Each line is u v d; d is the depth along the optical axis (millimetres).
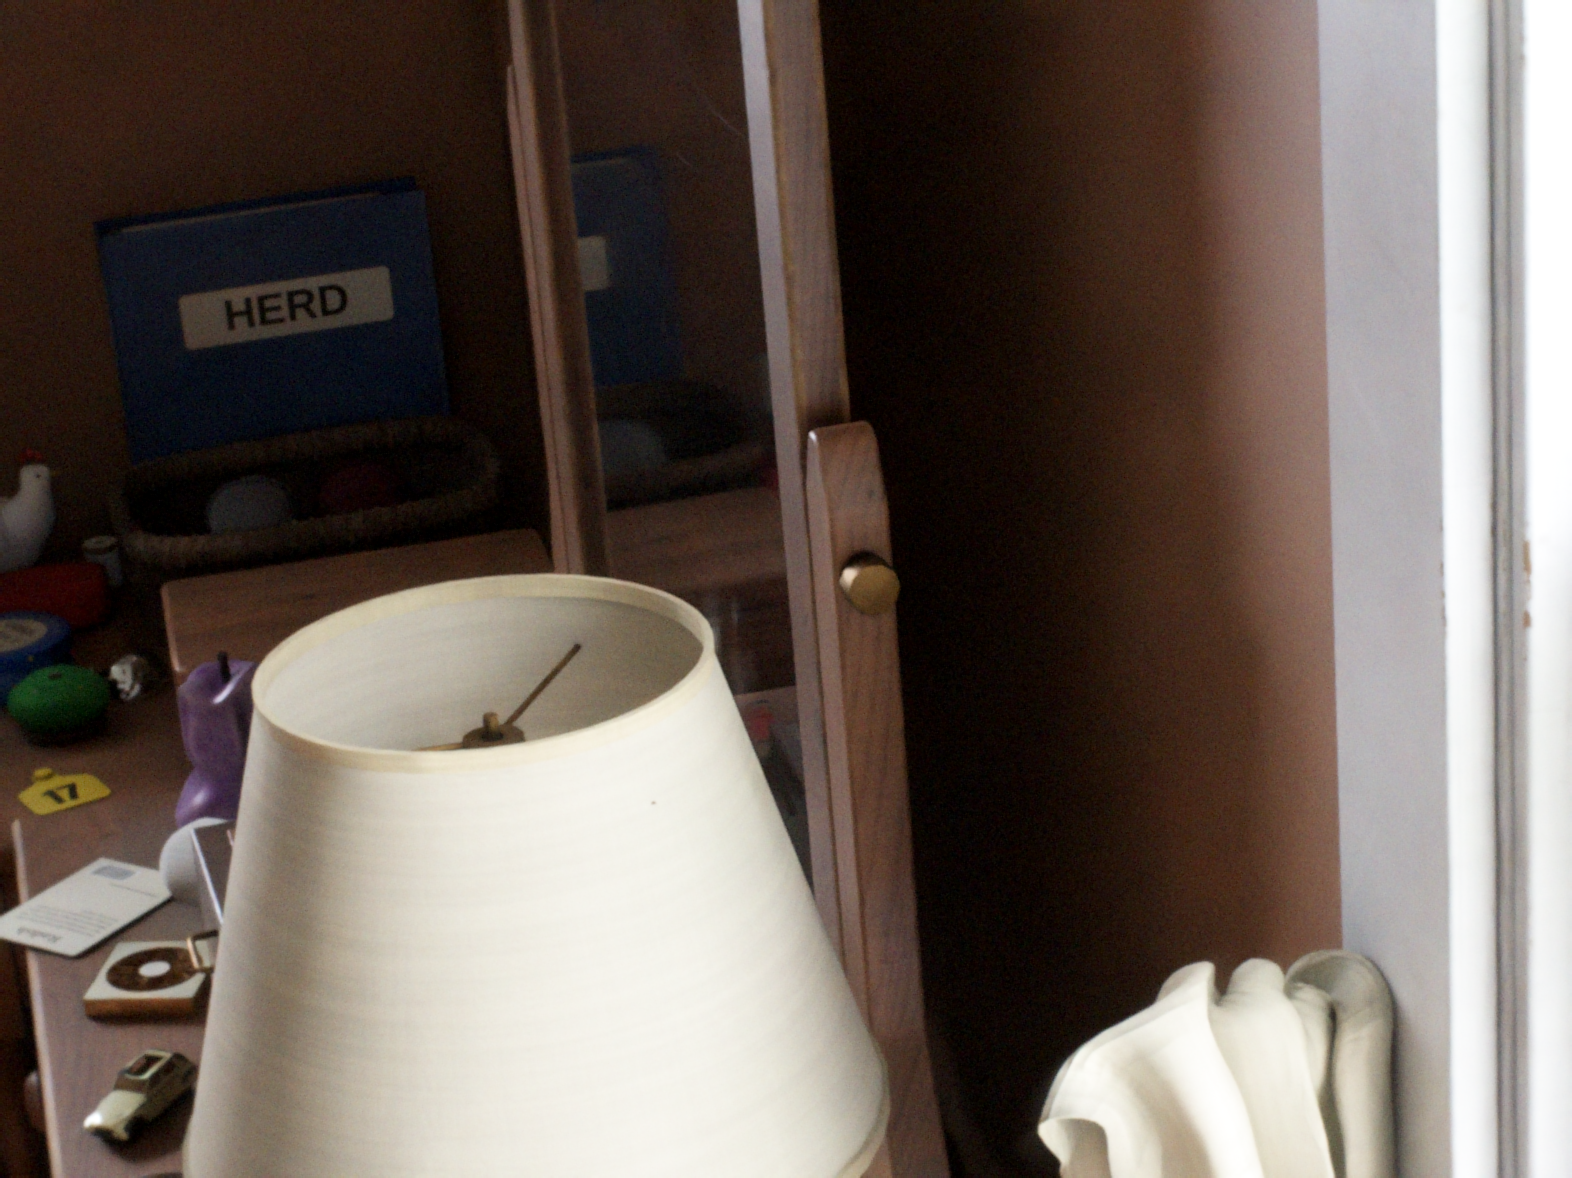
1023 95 1556
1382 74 1111
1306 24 1217
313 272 3003
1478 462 1119
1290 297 1275
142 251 2960
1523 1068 1185
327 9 3032
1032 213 1572
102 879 2358
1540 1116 1188
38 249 3041
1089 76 1461
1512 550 1127
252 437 3037
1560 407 1100
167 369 2999
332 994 1314
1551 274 1084
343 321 3024
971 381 1718
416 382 3059
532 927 1295
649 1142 1313
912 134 1751
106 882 2353
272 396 3030
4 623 2865
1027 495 1654
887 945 1548
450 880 1293
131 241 2955
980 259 1667
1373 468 1173
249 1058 1349
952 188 1695
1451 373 1106
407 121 3081
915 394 1829
